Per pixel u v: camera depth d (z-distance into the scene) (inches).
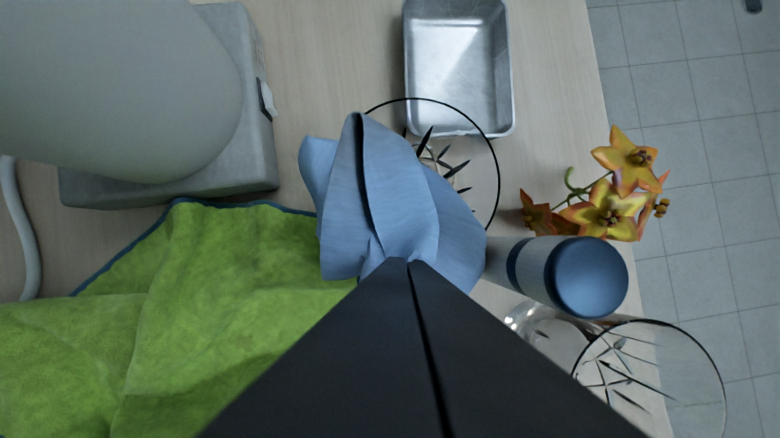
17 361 6.31
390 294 2.18
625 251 8.63
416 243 4.30
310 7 8.42
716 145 47.51
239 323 7.58
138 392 6.45
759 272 46.63
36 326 6.58
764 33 49.47
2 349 6.23
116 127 4.27
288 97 8.21
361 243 4.72
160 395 6.83
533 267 3.63
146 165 5.44
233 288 6.77
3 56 2.83
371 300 1.99
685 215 46.35
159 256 7.61
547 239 3.78
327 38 8.39
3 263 7.43
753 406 45.14
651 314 44.91
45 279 7.47
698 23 48.69
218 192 7.17
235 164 6.68
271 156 7.46
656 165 46.54
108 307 6.82
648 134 46.78
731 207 47.00
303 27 8.36
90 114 3.86
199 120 5.49
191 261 7.22
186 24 4.73
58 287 7.48
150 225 7.73
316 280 7.01
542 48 8.85
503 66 8.04
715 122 47.76
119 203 6.83
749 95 48.52
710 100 47.95
